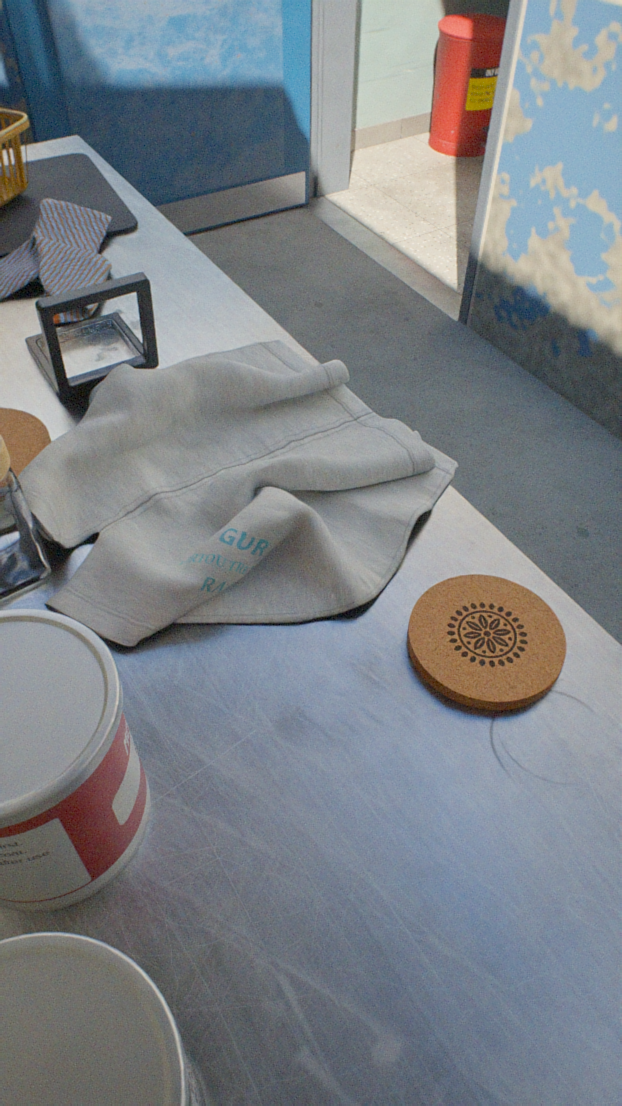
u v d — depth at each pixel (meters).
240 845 0.428
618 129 1.648
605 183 1.726
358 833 0.433
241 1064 0.361
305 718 0.479
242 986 0.382
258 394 0.646
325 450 0.628
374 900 0.409
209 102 2.401
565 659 0.509
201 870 0.419
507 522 1.790
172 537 0.566
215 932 0.398
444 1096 0.354
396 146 3.172
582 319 1.932
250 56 2.373
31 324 0.760
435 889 0.413
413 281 2.473
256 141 2.556
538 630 0.511
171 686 0.493
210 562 0.514
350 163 3.061
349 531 0.576
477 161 3.083
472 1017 0.374
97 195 0.934
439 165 3.056
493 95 2.968
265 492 0.549
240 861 0.422
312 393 0.683
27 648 0.375
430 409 2.058
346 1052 0.364
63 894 0.393
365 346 2.245
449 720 0.479
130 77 2.245
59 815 0.345
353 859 0.423
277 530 0.525
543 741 0.470
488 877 0.417
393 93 3.079
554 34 1.689
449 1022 0.373
